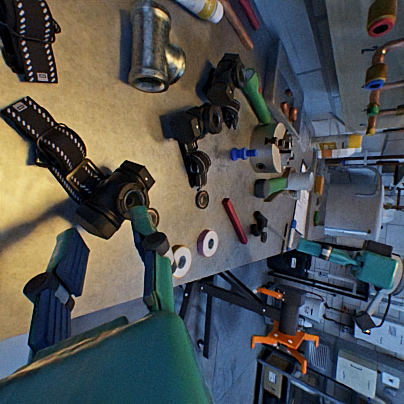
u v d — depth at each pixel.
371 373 2.616
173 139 0.337
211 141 0.417
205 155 0.359
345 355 2.845
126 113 0.269
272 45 0.615
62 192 0.219
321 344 3.078
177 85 0.334
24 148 0.192
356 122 0.752
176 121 0.298
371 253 0.371
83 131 0.230
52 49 0.188
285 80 0.709
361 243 2.007
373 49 0.440
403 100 0.599
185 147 0.342
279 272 3.745
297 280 3.305
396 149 1.330
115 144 0.260
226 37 0.429
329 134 1.215
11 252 0.190
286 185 0.748
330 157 1.262
